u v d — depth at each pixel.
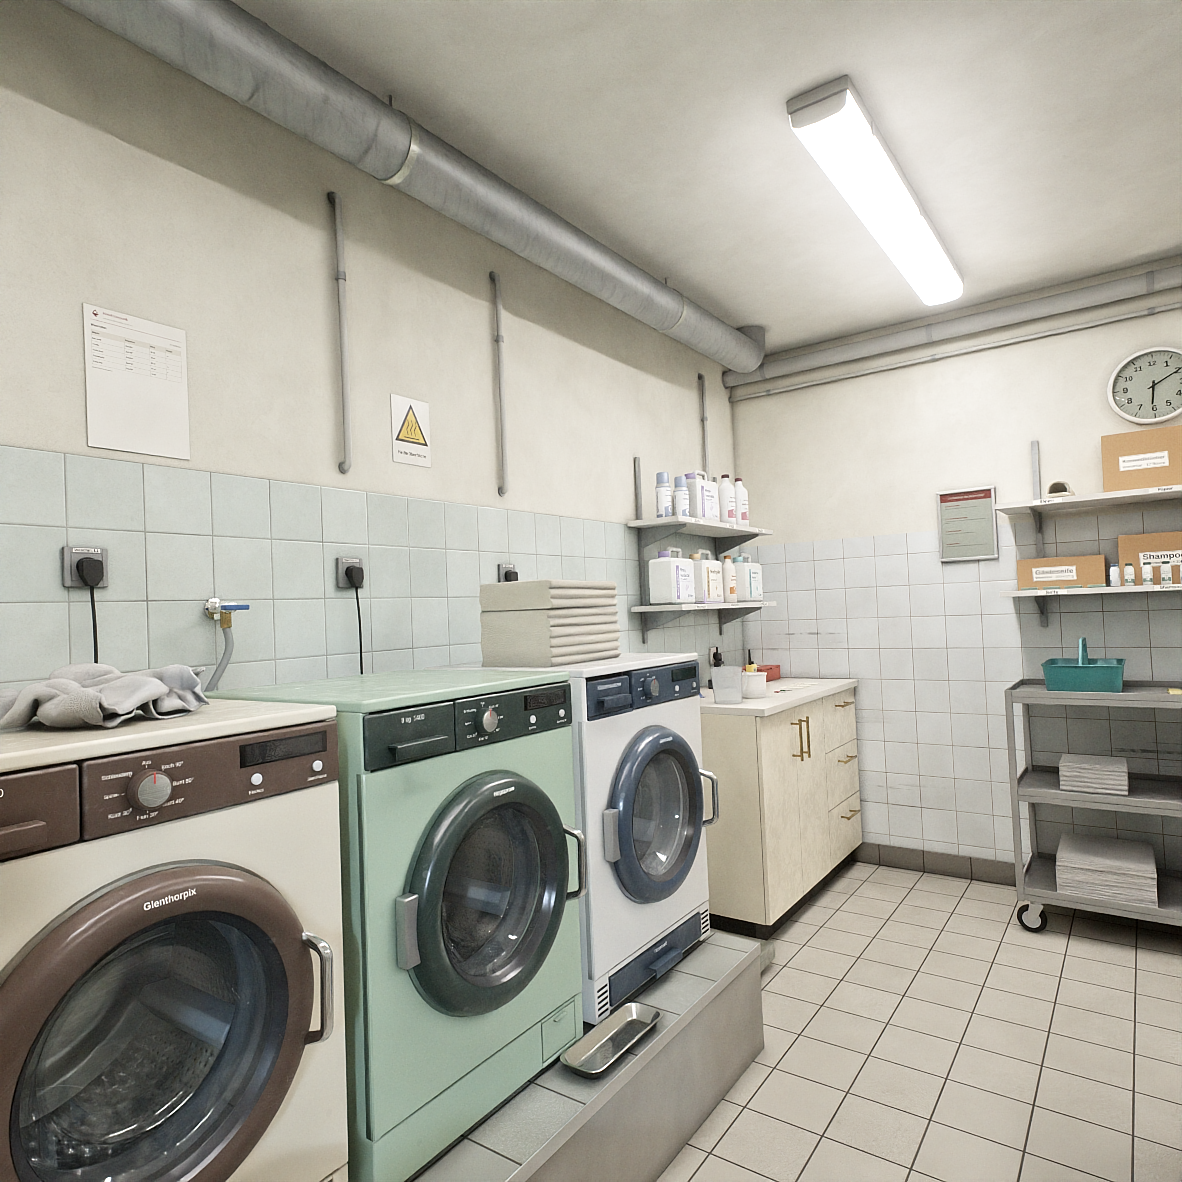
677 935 2.164
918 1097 2.045
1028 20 1.828
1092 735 3.318
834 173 2.266
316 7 1.695
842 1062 2.207
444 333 2.490
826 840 3.433
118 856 1.017
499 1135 1.502
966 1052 2.238
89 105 1.671
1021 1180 1.754
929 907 3.276
